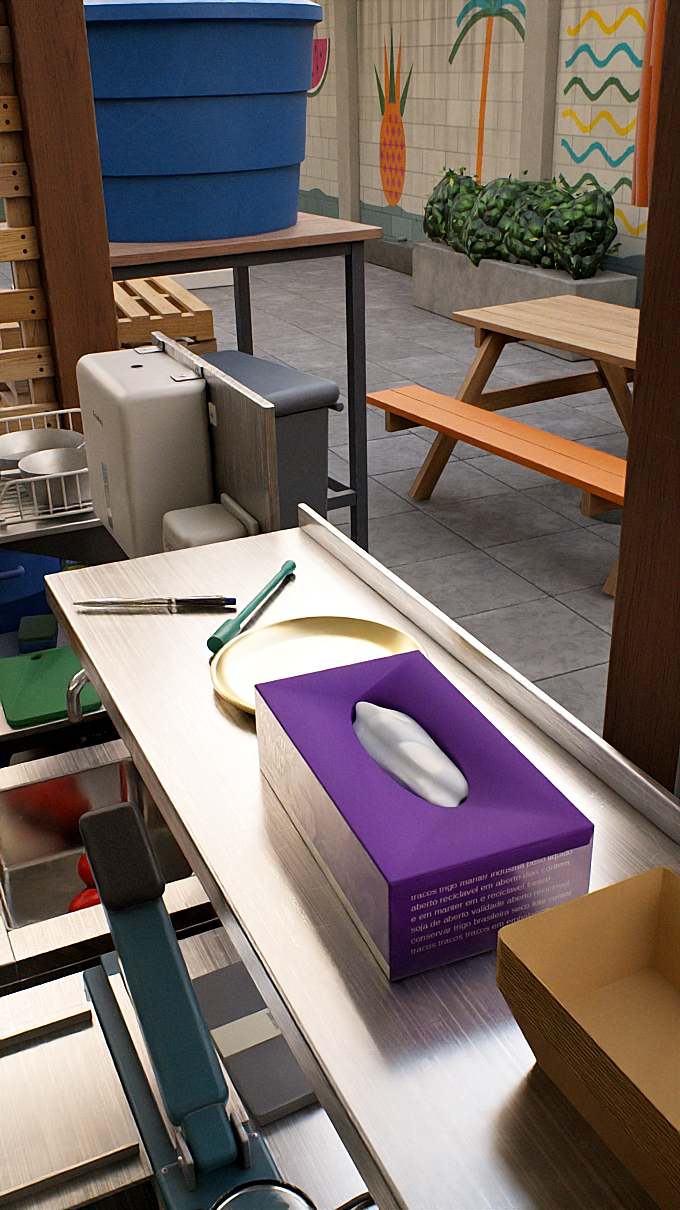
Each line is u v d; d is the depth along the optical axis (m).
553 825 0.604
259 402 1.200
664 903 0.556
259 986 0.623
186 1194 0.933
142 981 1.012
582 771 0.764
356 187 11.073
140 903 1.055
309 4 3.522
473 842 0.592
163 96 3.373
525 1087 0.530
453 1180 0.487
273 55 3.480
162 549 1.396
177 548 1.283
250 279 10.470
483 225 7.950
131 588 1.046
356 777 0.648
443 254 8.559
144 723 0.831
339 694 0.734
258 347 7.959
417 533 4.781
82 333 2.457
